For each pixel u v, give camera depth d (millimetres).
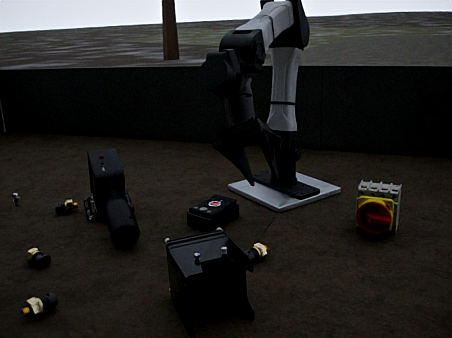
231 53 765
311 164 1346
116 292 722
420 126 1355
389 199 849
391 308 651
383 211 854
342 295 690
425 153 1373
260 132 756
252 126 762
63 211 1063
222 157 1455
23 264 820
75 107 1820
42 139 1816
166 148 1593
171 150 1564
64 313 670
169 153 1528
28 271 795
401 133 1382
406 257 792
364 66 1365
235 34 843
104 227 967
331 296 689
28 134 1922
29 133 1941
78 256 844
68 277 771
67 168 1405
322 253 821
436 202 1026
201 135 1644
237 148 842
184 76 1599
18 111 1944
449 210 979
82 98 1793
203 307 675
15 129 1982
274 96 1053
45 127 1912
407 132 1375
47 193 1189
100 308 681
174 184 1220
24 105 1920
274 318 642
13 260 836
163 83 1638
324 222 949
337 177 1223
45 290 733
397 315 634
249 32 856
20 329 635
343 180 1198
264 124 774
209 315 655
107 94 1743
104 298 706
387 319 627
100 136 1816
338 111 1435
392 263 774
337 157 1405
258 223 958
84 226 976
